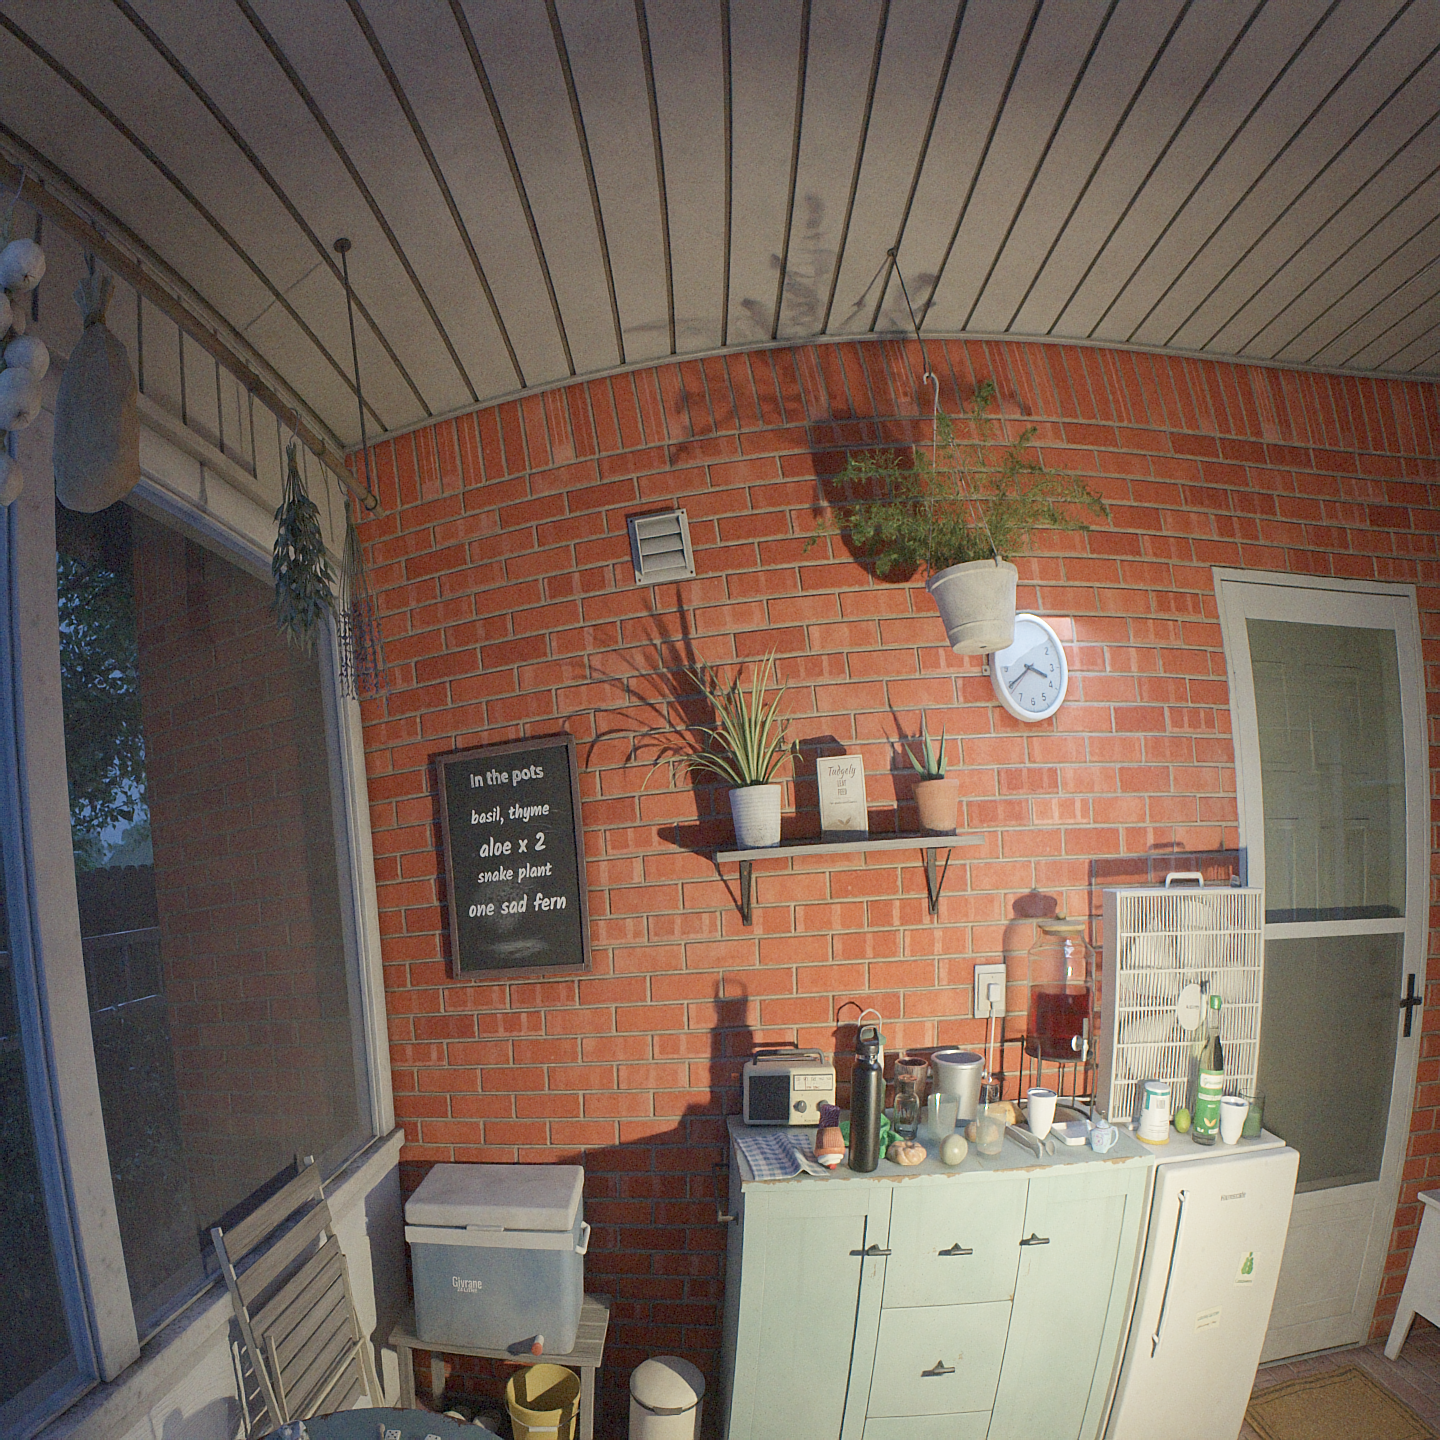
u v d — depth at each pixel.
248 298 1.375
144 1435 1.188
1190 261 0.612
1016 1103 1.456
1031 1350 1.168
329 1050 2.004
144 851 1.331
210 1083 1.500
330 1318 1.668
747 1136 1.684
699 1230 1.933
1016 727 1.370
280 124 0.923
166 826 1.392
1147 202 0.558
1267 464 0.777
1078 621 1.227
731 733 1.589
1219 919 0.976
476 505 1.942
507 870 2.042
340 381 1.732
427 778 2.128
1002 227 0.829
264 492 1.624
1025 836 1.397
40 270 0.494
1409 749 0.639
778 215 1.047
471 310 1.476
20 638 1.002
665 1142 1.952
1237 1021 0.960
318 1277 1.639
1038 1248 1.148
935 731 1.482
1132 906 1.121
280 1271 1.533
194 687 1.480
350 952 2.151
